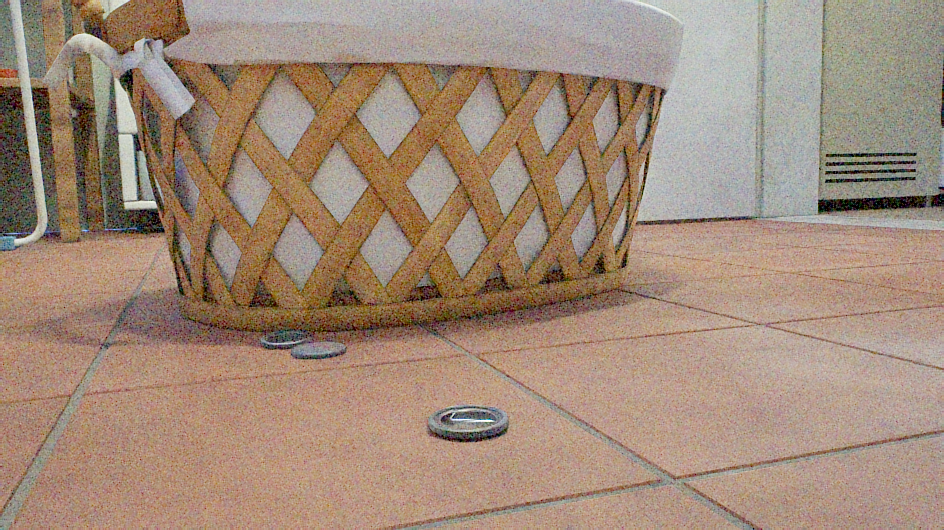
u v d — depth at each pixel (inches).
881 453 10.58
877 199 83.41
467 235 21.05
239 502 9.47
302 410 13.25
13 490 10.09
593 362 16.17
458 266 21.31
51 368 16.84
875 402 12.90
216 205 19.87
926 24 74.61
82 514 9.23
